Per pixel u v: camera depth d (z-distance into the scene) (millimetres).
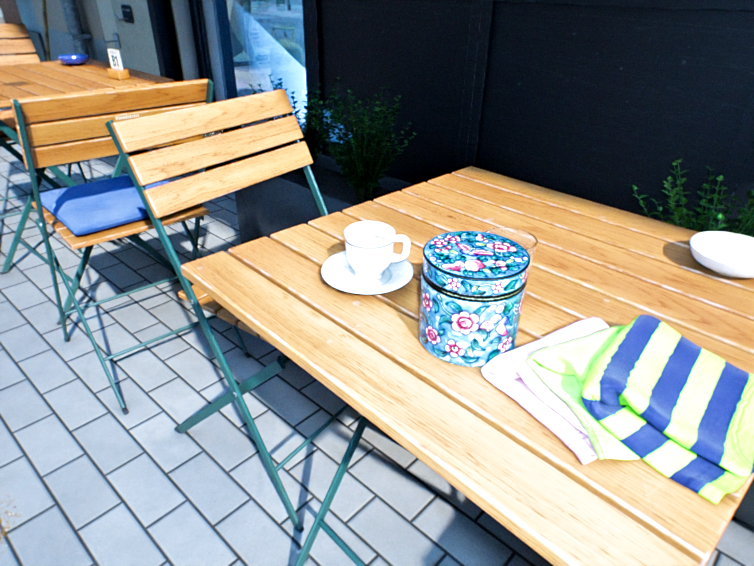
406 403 472
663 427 429
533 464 416
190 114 1060
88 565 1091
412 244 756
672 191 1094
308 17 2296
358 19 2138
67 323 1811
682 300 627
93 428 1406
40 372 1594
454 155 2049
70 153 1245
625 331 516
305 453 1341
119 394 1456
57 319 1830
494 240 533
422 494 1242
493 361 504
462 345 505
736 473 406
